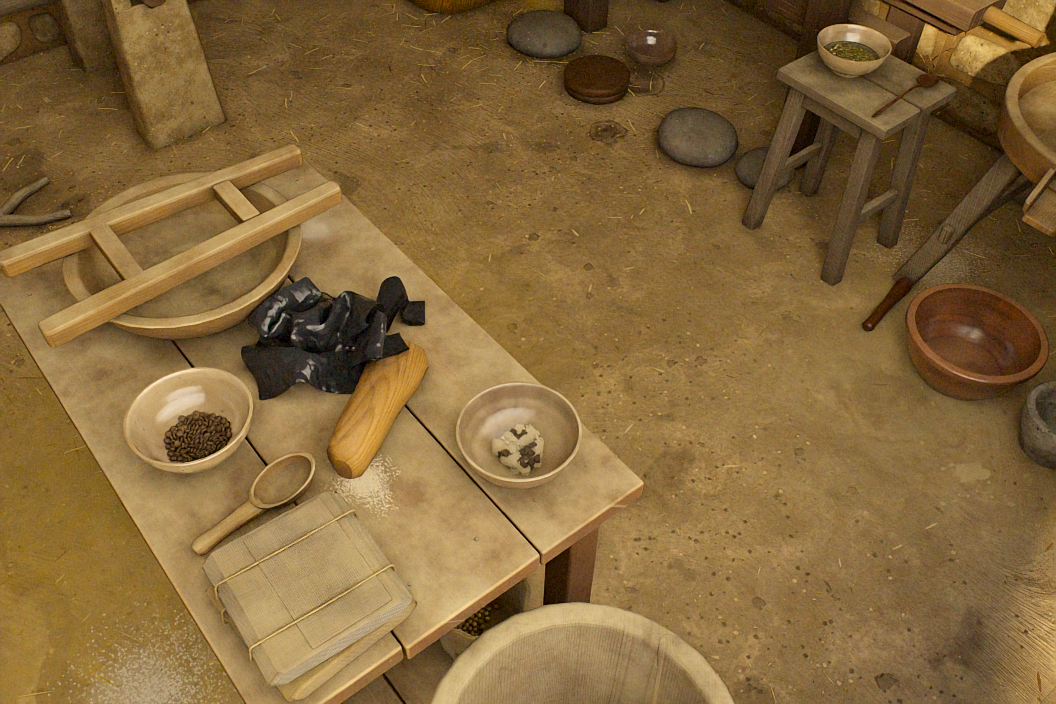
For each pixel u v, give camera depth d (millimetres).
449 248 2469
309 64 3031
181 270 1343
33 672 1711
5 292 1496
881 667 1740
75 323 1273
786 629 1786
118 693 1688
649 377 2190
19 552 1870
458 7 3215
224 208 1545
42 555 1866
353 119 2838
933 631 1787
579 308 2333
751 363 2223
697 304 2348
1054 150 2049
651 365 2214
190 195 1452
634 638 1184
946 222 2266
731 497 1978
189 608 1149
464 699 1139
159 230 1532
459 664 1148
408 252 2457
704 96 2944
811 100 2217
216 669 1718
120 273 1335
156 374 1390
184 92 2688
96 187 2612
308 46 3101
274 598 1081
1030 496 1990
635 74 3018
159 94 2644
